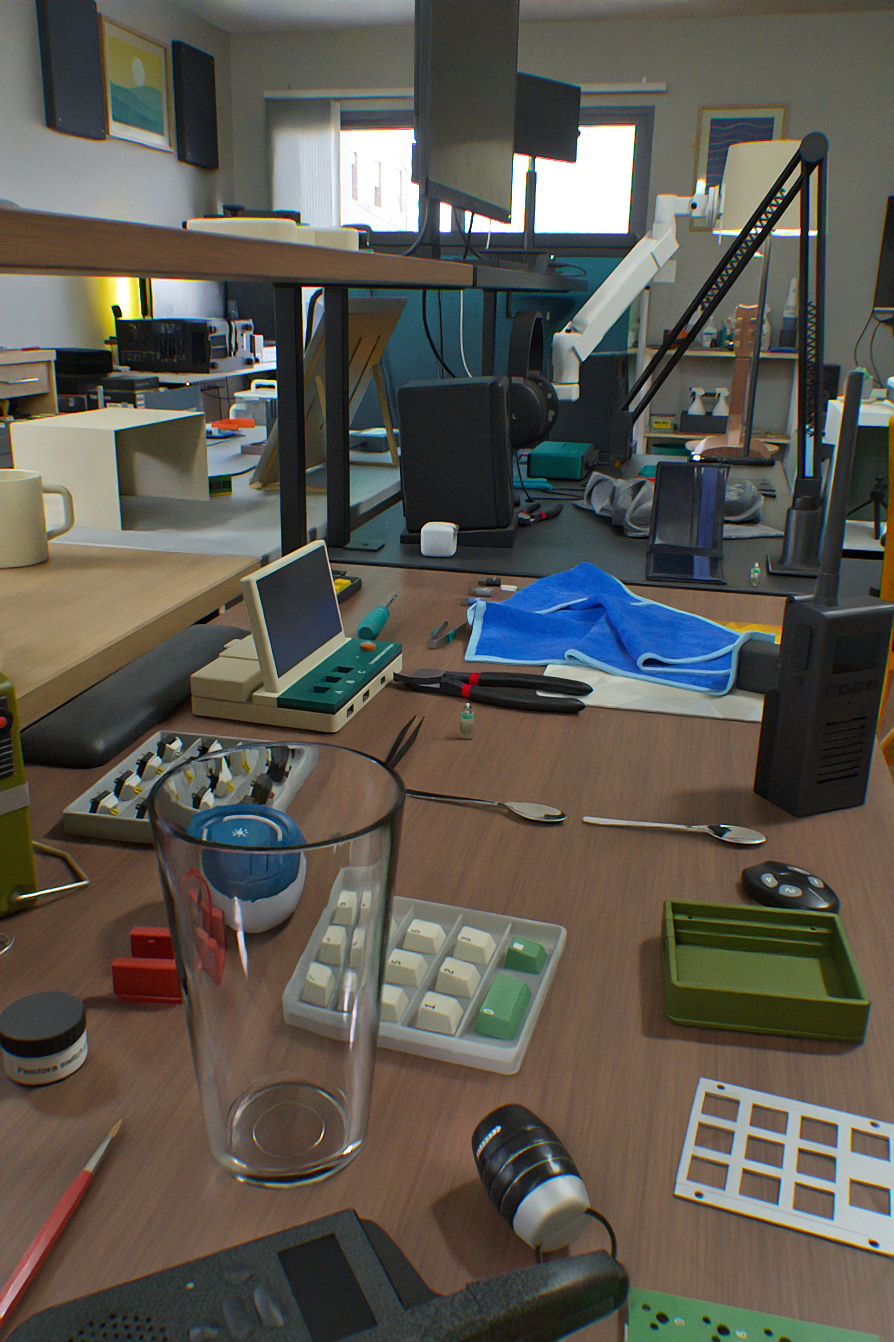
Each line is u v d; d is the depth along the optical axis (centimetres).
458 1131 43.8
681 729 84.9
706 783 75.6
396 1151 42.8
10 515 118.9
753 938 55.5
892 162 577.1
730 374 627.4
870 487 360.0
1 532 119.2
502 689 92.7
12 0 444.7
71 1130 43.5
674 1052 48.7
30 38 458.2
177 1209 39.9
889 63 564.0
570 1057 48.2
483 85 147.8
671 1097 45.9
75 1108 44.7
